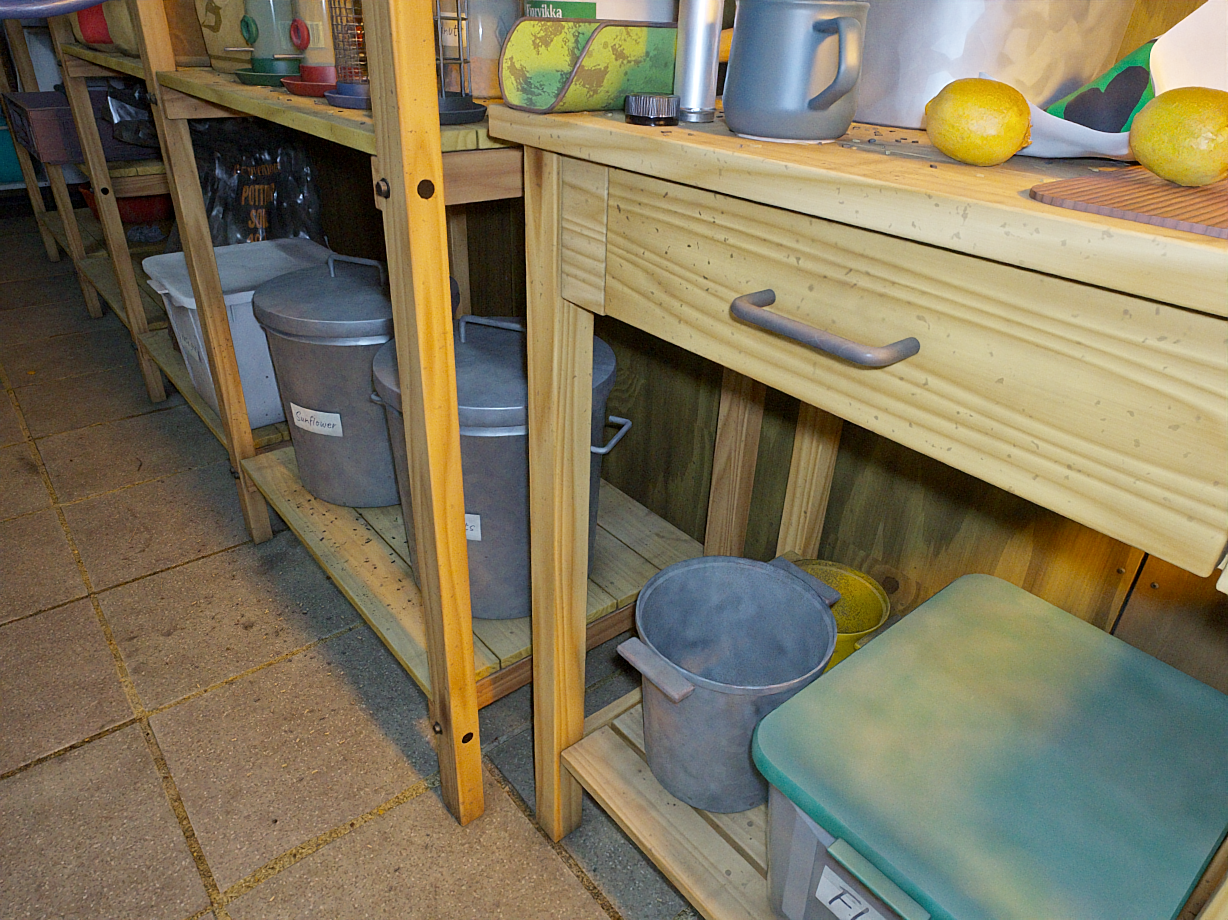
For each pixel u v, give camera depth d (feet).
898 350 1.359
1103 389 1.186
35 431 6.257
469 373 3.206
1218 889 1.272
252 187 6.003
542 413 2.415
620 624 3.837
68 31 5.446
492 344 3.457
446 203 2.392
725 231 1.666
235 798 3.468
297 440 4.295
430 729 3.842
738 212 1.625
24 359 7.455
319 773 3.599
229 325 4.687
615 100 1.965
